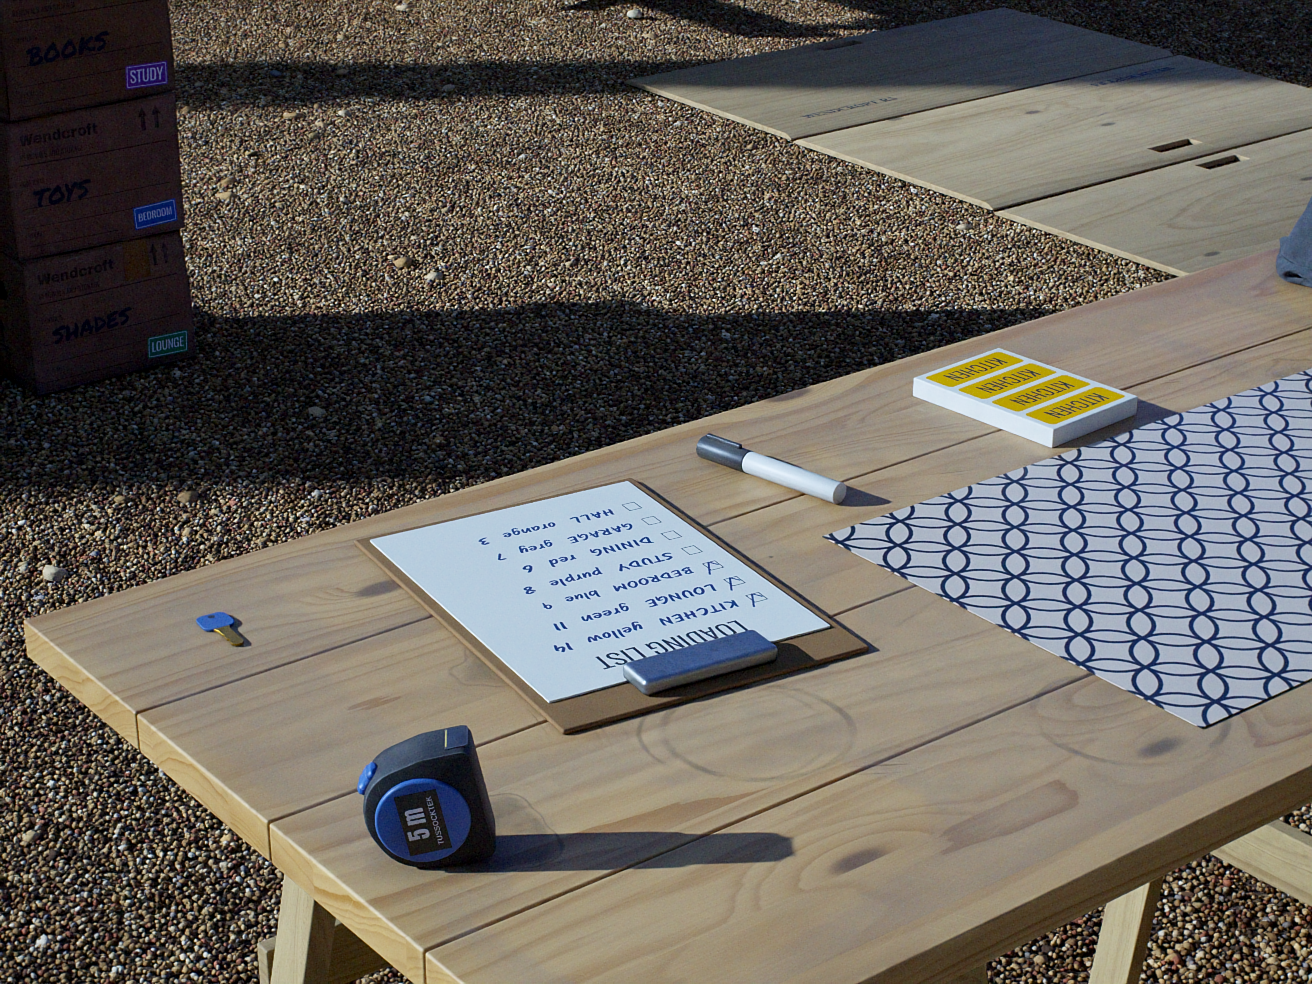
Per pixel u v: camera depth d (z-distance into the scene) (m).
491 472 3.843
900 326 4.435
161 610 1.716
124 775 3.025
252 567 1.778
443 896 1.395
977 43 6.230
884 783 1.507
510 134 5.538
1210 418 2.028
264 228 4.938
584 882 1.409
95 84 4.004
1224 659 1.649
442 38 6.328
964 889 1.402
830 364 4.258
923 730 1.566
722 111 5.655
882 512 1.864
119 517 3.695
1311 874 2.308
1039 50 6.167
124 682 1.622
